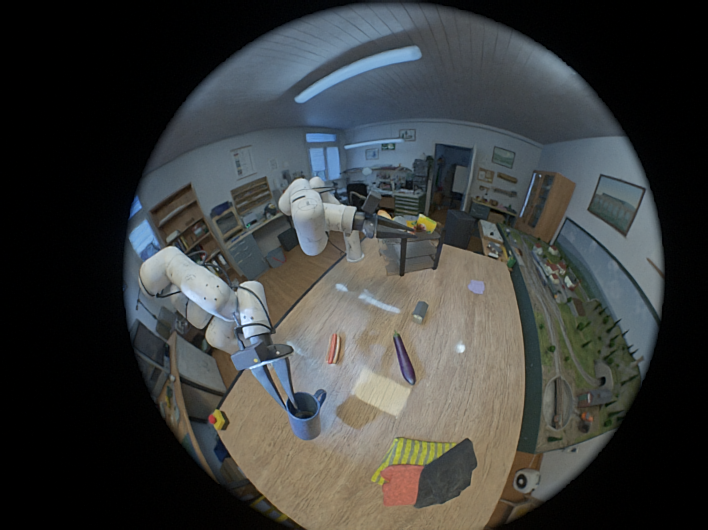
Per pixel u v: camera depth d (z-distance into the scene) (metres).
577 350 0.349
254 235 2.015
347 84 0.732
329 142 2.652
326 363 0.459
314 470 0.145
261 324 0.207
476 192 2.786
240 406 0.223
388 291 0.740
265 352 0.184
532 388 0.354
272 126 1.171
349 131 2.790
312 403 0.240
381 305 0.675
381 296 0.715
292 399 0.196
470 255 0.998
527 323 0.627
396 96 1.141
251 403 0.256
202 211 0.821
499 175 2.233
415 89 0.918
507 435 0.211
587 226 0.641
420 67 0.472
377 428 0.300
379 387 0.410
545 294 0.703
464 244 2.219
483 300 0.688
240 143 0.931
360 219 0.353
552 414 0.199
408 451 0.221
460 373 0.434
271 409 0.273
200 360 0.468
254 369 0.182
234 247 1.360
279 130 1.426
